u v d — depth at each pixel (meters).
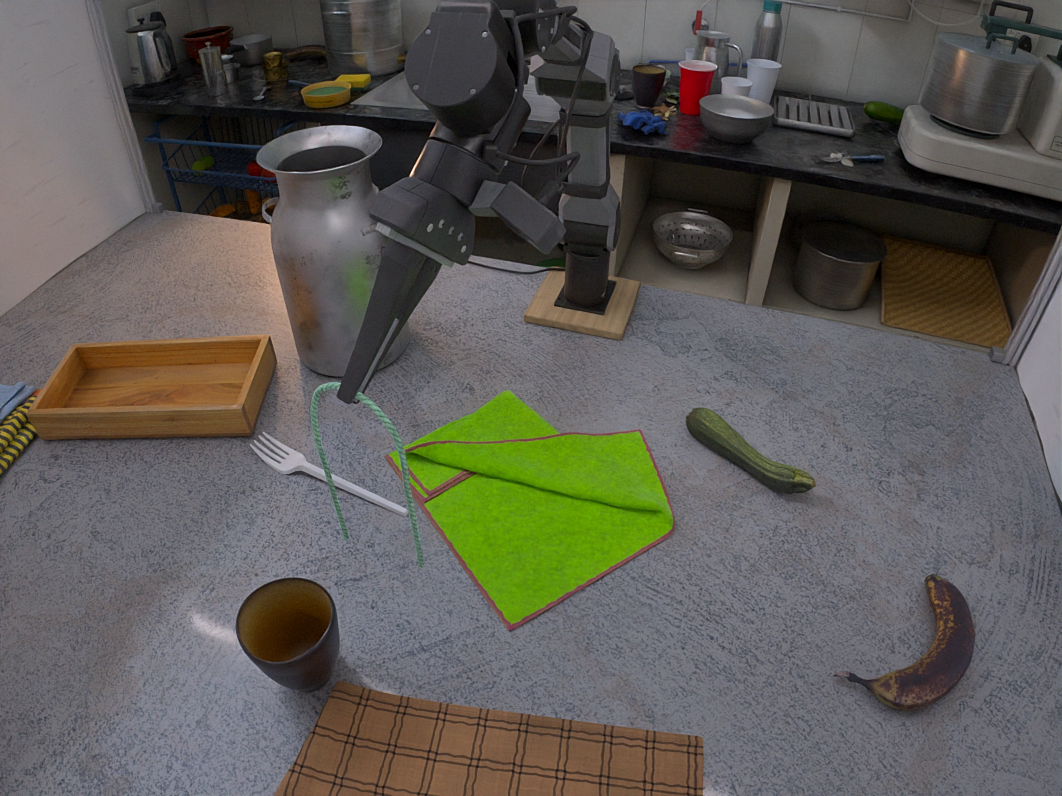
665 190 2.168
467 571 0.691
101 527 0.730
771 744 0.549
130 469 0.799
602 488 0.758
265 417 0.871
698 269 1.835
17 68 0.982
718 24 1.788
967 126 1.298
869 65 1.714
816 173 1.386
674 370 0.937
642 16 1.842
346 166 0.747
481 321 1.028
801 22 1.708
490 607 0.662
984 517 0.728
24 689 0.574
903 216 1.948
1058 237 0.814
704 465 0.802
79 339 1.009
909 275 1.812
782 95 1.800
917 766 0.522
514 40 0.434
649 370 0.938
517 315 1.039
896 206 1.937
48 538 0.715
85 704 0.569
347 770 0.537
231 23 2.252
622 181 1.581
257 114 1.748
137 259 1.198
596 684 0.599
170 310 1.065
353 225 0.801
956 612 0.604
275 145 0.816
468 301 1.069
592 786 0.527
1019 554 0.686
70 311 1.071
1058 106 1.206
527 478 0.771
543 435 0.831
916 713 0.560
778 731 0.558
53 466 0.801
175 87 1.934
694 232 1.909
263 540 0.722
